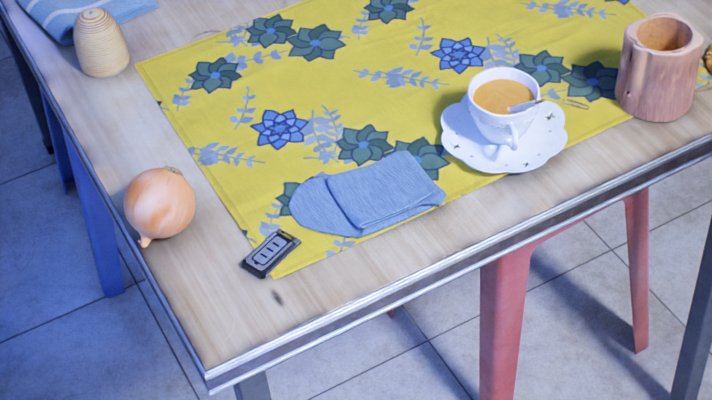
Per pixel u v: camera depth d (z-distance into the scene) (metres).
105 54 1.386
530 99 1.252
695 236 2.153
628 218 1.727
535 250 2.153
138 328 2.081
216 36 1.451
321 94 1.362
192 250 1.203
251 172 1.278
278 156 1.293
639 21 1.269
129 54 1.429
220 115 1.347
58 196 2.328
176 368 2.015
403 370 1.983
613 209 2.212
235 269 1.182
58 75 1.417
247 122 1.335
